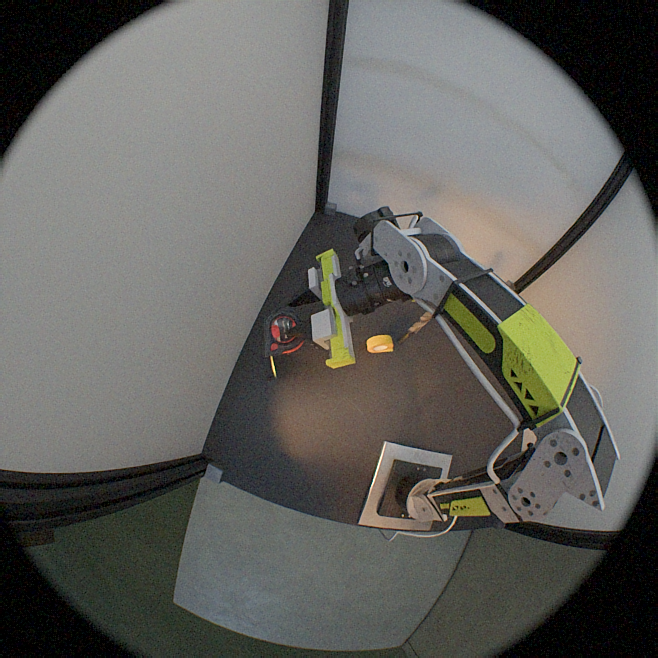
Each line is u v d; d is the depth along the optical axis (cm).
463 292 13.0
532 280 55.3
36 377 6.2
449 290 14.1
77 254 8.8
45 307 6.8
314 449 44.7
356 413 48.2
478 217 52.5
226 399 47.8
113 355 15.8
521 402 9.5
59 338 8.7
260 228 40.5
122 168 9.2
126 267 14.8
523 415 9.4
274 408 47.8
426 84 23.2
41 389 6.7
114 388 16.4
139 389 20.7
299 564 81.8
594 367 22.2
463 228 59.5
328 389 50.1
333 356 26.1
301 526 93.2
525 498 8.5
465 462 43.1
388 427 47.1
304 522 94.3
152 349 22.1
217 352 40.4
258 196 34.2
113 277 13.6
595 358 22.2
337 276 30.2
